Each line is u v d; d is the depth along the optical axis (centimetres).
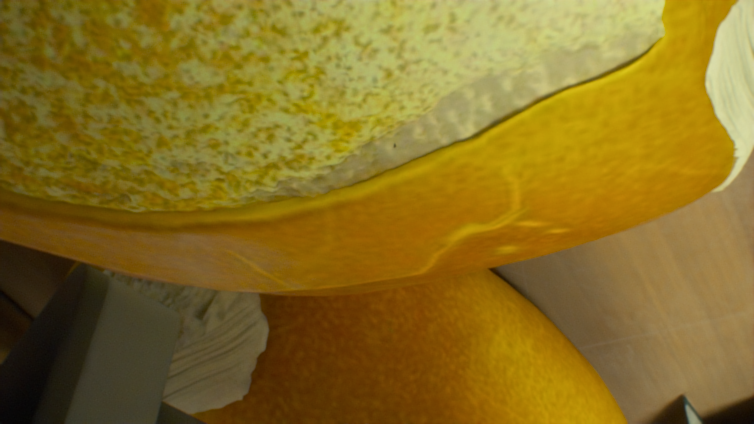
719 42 11.0
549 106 10.7
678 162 11.7
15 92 10.7
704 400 26.8
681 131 11.4
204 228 12.1
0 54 10.4
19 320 27.8
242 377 18.6
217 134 10.7
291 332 18.8
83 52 10.3
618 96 10.7
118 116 10.7
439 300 20.2
